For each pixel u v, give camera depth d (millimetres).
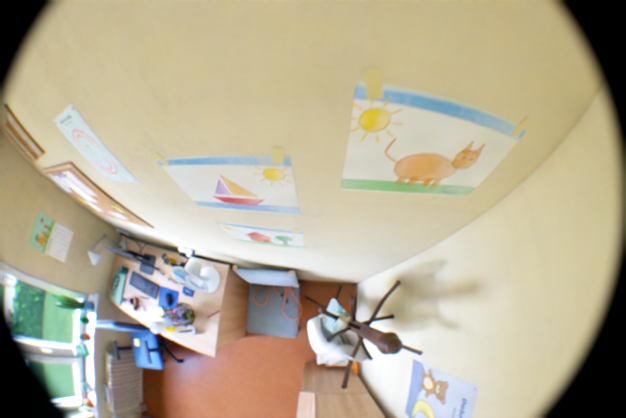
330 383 953
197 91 187
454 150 222
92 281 947
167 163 320
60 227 663
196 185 387
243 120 229
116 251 936
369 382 881
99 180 426
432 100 167
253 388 1297
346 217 454
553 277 119
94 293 935
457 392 234
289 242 681
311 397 781
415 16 97
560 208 129
